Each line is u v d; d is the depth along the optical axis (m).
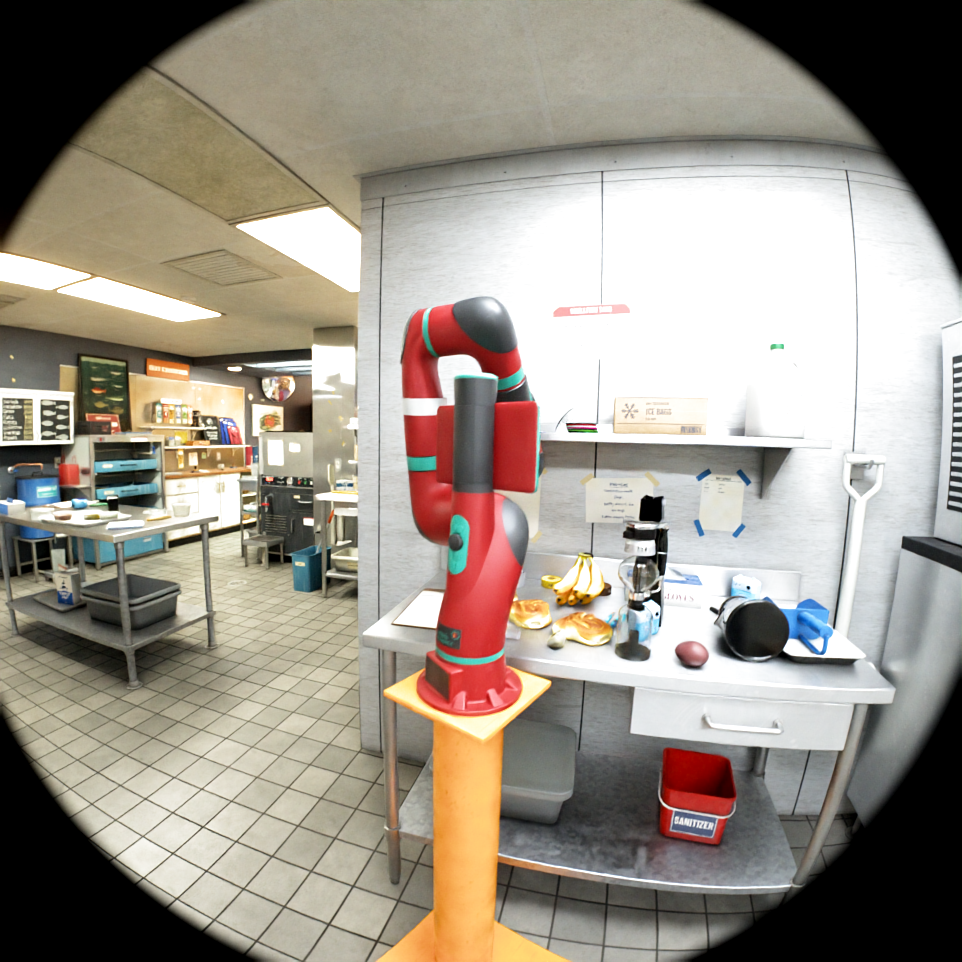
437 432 0.950
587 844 1.228
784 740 0.936
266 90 1.232
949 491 1.187
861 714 0.913
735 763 1.559
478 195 1.659
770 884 1.003
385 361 1.810
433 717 0.797
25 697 2.001
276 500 4.918
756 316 1.442
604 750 1.690
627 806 1.375
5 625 2.789
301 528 4.855
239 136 1.436
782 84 1.081
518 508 0.910
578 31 1.017
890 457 1.356
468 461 0.822
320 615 3.525
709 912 1.141
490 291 1.676
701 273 1.478
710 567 1.521
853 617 1.421
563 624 1.186
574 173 1.561
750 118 1.279
